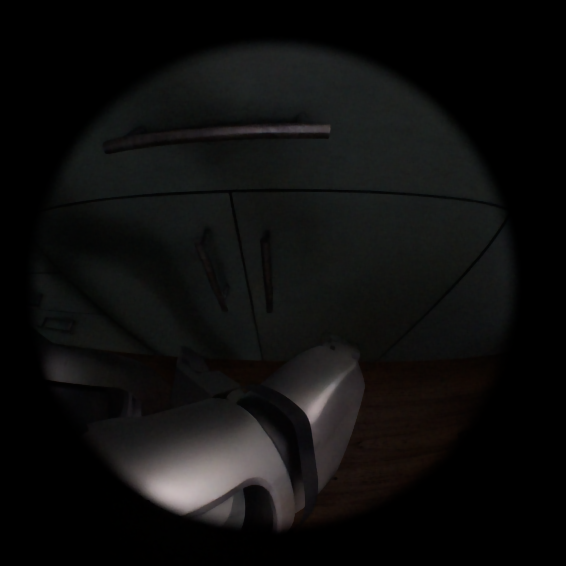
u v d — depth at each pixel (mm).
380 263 338
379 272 355
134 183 241
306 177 234
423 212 259
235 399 108
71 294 451
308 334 557
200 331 568
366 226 282
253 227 291
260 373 814
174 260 349
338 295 412
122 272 379
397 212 262
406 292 397
